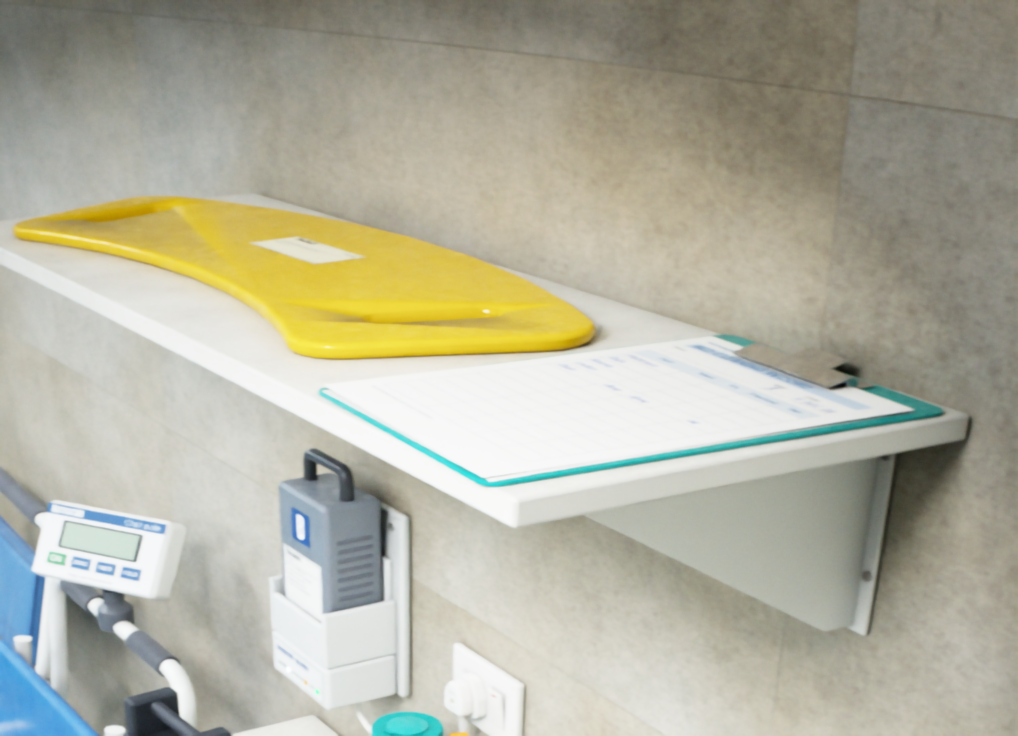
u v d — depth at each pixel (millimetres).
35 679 2242
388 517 1708
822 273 1076
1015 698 1039
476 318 1178
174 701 1904
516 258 1385
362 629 1745
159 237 1488
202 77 1811
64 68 2174
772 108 1066
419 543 1693
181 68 1852
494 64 1324
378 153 1530
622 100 1198
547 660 1539
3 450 2993
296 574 1767
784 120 1060
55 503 2165
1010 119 902
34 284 2556
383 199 1548
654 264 1227
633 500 906
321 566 1706
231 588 2193
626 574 1385
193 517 2240
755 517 1052
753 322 1151
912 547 1081
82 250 1509
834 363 1060
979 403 992
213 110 1812
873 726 1168
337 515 1669
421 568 1705
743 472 934
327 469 1831
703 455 929
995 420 985
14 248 1530
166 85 1902
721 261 1160
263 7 1637
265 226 1524
